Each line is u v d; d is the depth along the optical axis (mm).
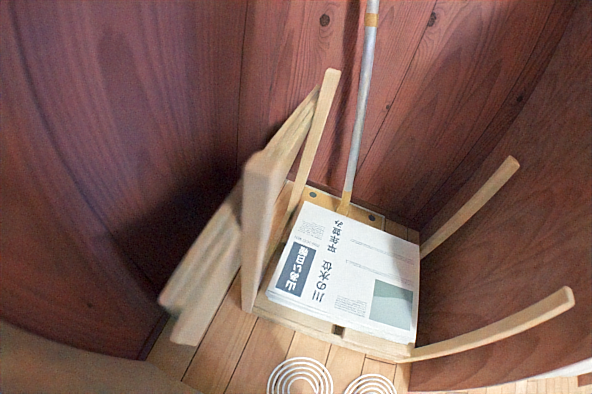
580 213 145
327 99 320
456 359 272
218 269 167
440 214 529
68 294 141
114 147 158
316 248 412
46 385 55
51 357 86
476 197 339
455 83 333
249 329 385
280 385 328
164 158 231
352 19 326
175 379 291
